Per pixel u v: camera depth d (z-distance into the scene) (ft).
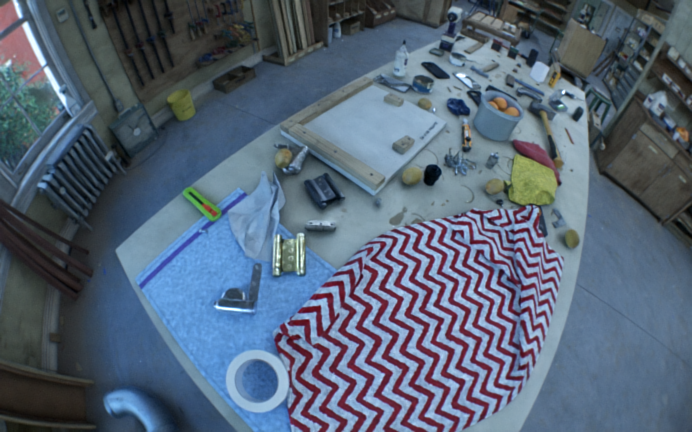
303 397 1.312
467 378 1.368
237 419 1.224
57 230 4.319
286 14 8.311
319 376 1.387
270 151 2.435
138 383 3.303
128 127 5.875
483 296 1.677
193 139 6.725
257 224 1.920
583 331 3.873
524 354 1.370
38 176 3.551
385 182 2.188
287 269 1.731
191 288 1.664
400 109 2.777
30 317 2.819
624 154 5.454
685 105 3.366
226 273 1.743
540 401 3.230
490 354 1.444
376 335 1.533
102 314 3.903
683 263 4.476
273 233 1.888
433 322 1.584
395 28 12.277
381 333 1.540
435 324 1.576
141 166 6.165
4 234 2.384
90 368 3.235
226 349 1.455
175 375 3.506
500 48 4.409
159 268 1.729
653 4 7.629
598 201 5.902
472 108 3.004
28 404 1.544
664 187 4.713
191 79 7.350
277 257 1.753
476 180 2.302
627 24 16.228
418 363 1.437
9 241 2.491
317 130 2.525
